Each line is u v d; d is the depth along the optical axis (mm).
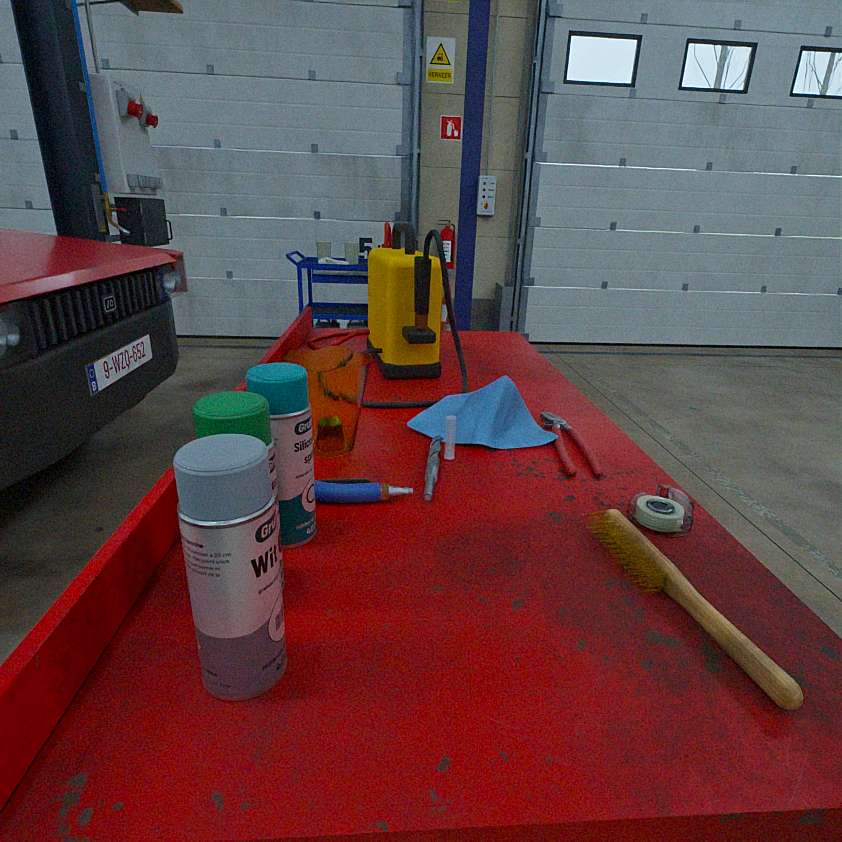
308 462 587
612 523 642
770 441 3338
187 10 4391
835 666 471
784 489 2739
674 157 5055
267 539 388
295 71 4595
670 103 4889
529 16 4372
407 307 1164
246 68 4562
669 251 5366
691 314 5613
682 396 4131
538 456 859
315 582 552
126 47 4450
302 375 555
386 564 584
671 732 404
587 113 4870
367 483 707
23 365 1555
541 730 402
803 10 4702
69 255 2110
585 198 5129
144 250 2582
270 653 418
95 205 3101
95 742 381
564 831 345
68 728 390
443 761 377
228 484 354
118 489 2503
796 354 5611
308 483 594
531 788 361
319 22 4483
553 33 4629
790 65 4848
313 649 468
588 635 495
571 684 443
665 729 407
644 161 5049
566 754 385
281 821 336
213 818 337
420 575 568
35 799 343
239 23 4448
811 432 3508
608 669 459
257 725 398
